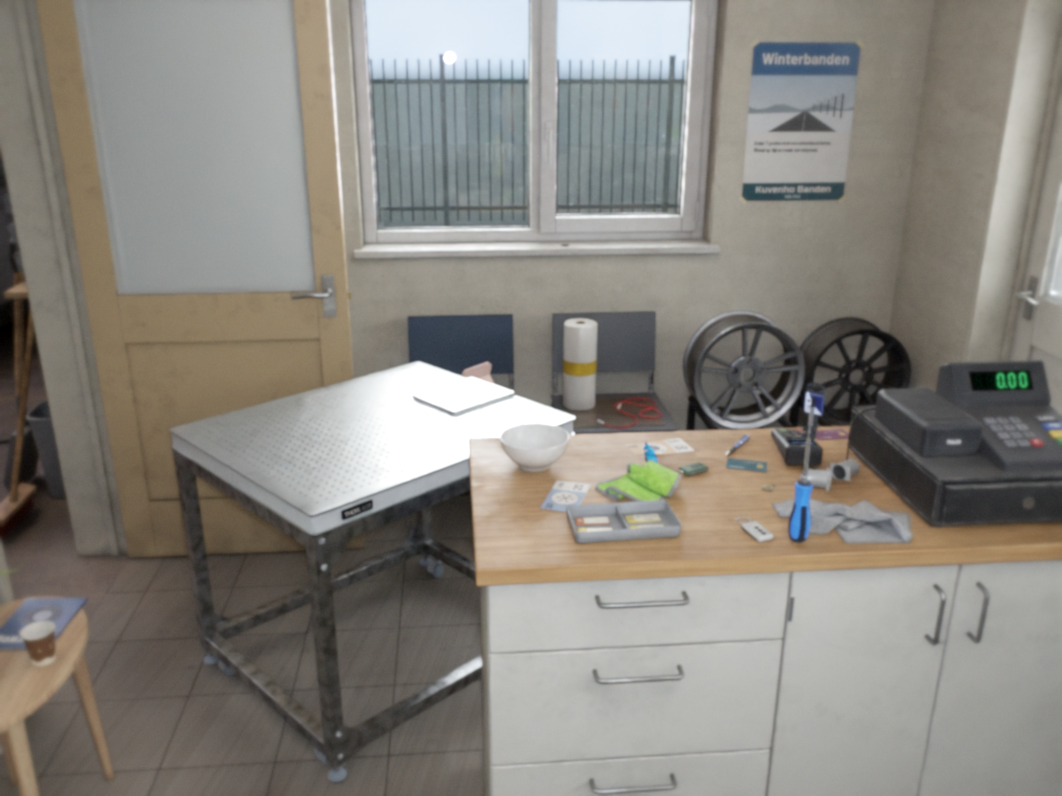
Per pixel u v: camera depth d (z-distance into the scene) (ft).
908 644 5.810
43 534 12.080
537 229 12.430
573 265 12.219
